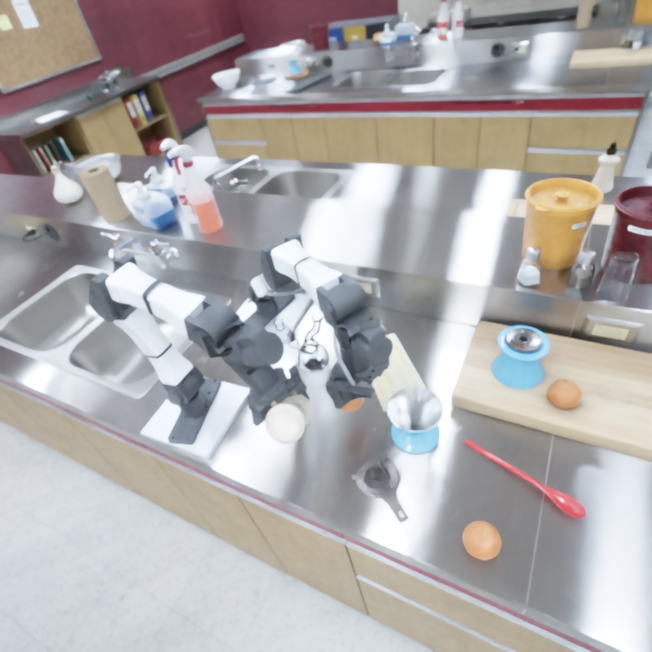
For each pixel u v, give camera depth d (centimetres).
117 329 153.7
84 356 144.0
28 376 133.1
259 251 138.2
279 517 108.3
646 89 235.5
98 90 473.0
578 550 75.2
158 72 533.4
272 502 94.4
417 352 115.3
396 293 123.9
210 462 100.2
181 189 149.9
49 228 190.5
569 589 71.3
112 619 162.2
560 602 70.2
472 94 275.1
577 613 68.8
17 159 403.8
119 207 170.0
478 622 93.6
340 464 94.7
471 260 117.0
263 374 78.9
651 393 90.7
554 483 84.4
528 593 71.7
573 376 96.8
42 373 133.0
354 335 78.9
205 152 539.6
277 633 150.7
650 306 94.8
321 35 358.9
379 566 98.4
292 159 373.2
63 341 174.4
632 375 94.6
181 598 163.9
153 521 188.7
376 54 343.5
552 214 98.3
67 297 176.4
